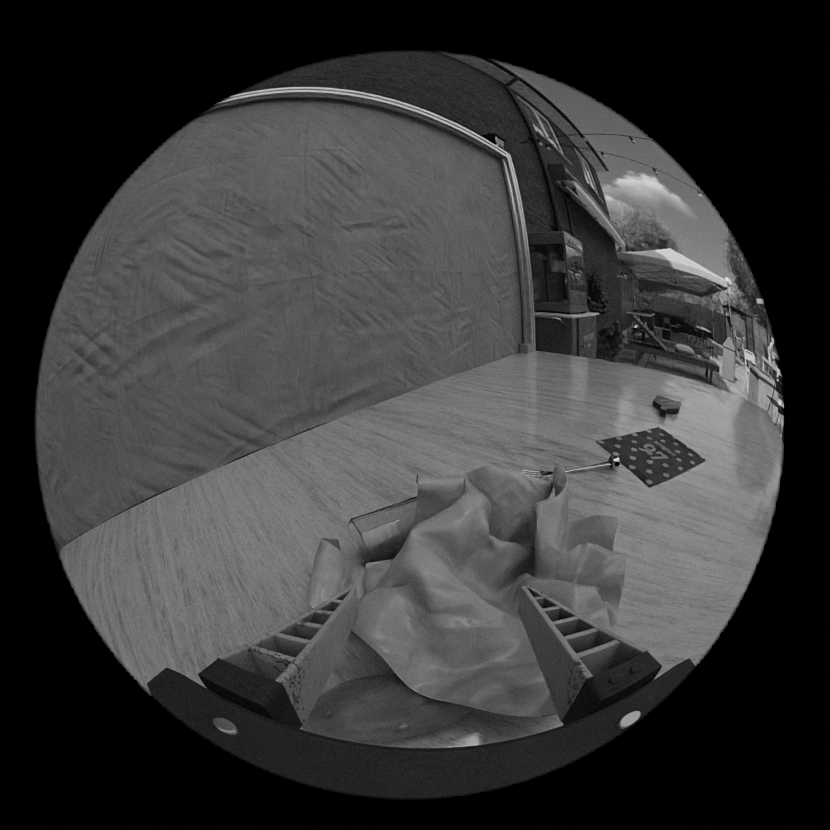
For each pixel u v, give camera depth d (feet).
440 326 2.811
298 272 1.784
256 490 1.417
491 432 1.785
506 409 2.097
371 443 1.811
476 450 1.604
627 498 1.036
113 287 0.875
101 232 0.511
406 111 1.721
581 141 9.613
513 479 0.914
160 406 1.338
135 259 0.931
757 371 4.458
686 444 1.286
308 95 1.025
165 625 0.572
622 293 23.030
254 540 1.067
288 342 1.878
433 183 2.328
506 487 0.911
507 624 0.505
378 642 0.459
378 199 2.015
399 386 2.638
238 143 1.027
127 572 0.737
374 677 0.454
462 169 2.544
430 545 0.648
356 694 0.389
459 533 0.644
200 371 1.494
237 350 1.640
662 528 0.814
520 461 1.448
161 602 0.667
